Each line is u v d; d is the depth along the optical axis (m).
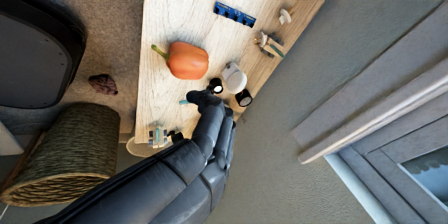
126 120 1.154
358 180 0.327
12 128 0.879
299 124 0.371
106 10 0.640
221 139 0.082
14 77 0.514
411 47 0.224
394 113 0.242
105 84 0.854
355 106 0.276
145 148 1.157
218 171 0.068
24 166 0.653
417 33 0.220
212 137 0.066
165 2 0.234
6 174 0.802
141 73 0.308
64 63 0.536
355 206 0.274
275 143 0.446
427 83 0.196
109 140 0.872
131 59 0.828
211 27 0.289
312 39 0.372
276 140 0.443
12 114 0.820
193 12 0.259
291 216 0.382
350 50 0.301
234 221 0.591
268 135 0.472
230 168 0.646
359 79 0.275
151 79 0.327
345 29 0.311
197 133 0.065
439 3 0.212
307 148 0.348
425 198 0.261
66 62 0.536
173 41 0.283
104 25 0.676
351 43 0.300
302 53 0.393
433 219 0.252
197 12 0.261
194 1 0.247
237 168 0.602
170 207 0.051
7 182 0.733
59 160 0.658
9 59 0.475
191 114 0.470
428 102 0.262
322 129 0.323
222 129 0.088
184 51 0.254
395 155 0.295
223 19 0.286
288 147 0.406
